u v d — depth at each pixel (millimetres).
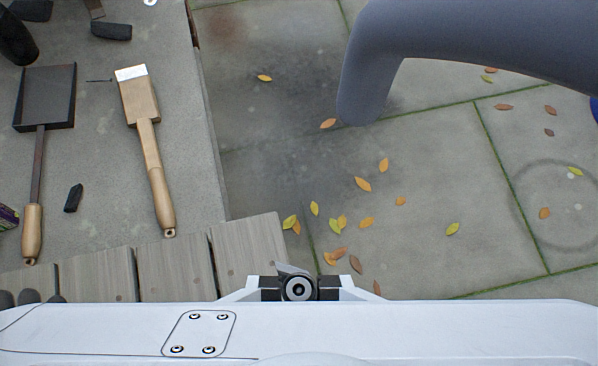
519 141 1426
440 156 1411
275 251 565
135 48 962
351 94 66
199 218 823
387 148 1423
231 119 1469
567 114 1459
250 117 1471
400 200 1358
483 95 1489
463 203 1354
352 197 1366
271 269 557
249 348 130
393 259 1295
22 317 147
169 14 994
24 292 539
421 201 1358
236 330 139
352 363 100
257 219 580
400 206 1353
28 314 149
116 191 844
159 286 551
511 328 139
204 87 1473
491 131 1440
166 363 124
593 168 1389
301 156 1417
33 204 805
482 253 1298
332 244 1314
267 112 1477
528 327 140
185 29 978
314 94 1498
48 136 888
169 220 796
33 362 123
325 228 1332
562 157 1404
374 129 1448
